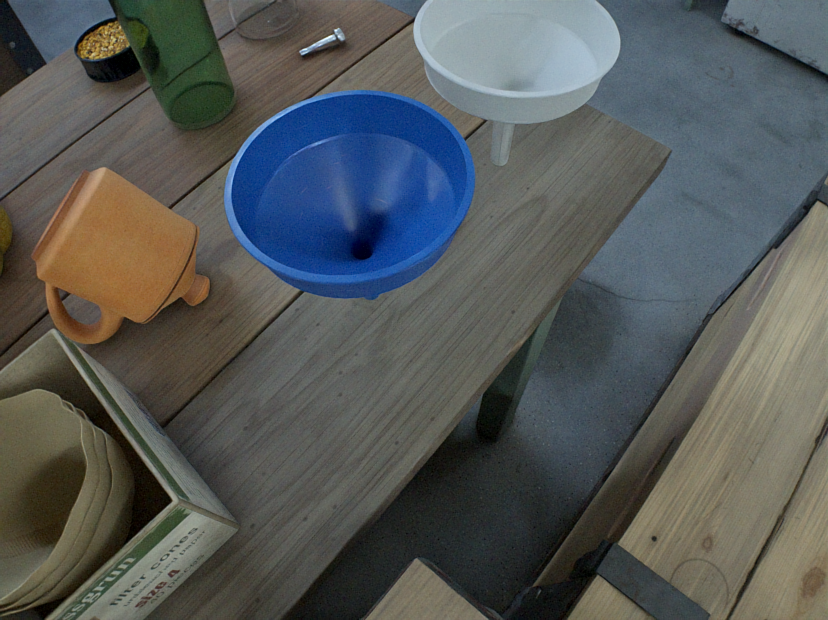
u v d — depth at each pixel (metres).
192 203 0.470
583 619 0.514
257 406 0.383
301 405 0.382
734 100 1.632
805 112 1.607
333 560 0.335
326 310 0.417
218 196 0.473
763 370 0.627
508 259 0.433
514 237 0.442
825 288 0.676
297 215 0.333
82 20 1.961
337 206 0.347
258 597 0.325
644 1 1.881
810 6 1.529
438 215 0.319
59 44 1.896
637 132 0.494
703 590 0.520
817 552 0.529
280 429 0.375
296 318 0.414
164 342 0.408
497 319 0.409
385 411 0.379
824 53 1.597
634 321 1.288
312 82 0.538
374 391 0.386
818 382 0.617
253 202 0.314
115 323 0.399
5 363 0.404
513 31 0.397
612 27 0.343
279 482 0.358
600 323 1.288
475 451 1.159
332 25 0.581
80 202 0.330
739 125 1.581
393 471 0.359
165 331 0.413
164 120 0.522
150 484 0.356
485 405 1.034
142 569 0.273
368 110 0.327
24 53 1.494
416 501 1.115
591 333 1.277
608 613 0.516
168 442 0.354
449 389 0.385
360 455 0.365
